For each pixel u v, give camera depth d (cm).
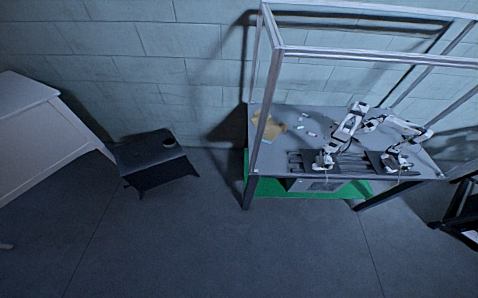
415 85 105.5
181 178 163.0
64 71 117.1
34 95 97.6
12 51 105.4
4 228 128.8
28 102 93.4
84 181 157.4
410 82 112.4
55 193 148.9
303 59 104.1
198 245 127.9
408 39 91.1
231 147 185.6
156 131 168.8
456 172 82.1
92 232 130.5
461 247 130.5
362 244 131.3
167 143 151.0
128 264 118.4
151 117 152.6
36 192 148.7
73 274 113.0
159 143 134.9
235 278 115.7
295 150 96.5
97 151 179.6
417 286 114.4
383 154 86.7
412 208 150.6
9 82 106.1
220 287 112.3
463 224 122.0
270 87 45.2
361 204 139.8
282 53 37.4
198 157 178.9
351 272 119.4
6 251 119.0
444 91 116.2
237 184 160.9
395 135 106.7
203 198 151.3
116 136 178.6
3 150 94.6
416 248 129.9
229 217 141.7
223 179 163.7
